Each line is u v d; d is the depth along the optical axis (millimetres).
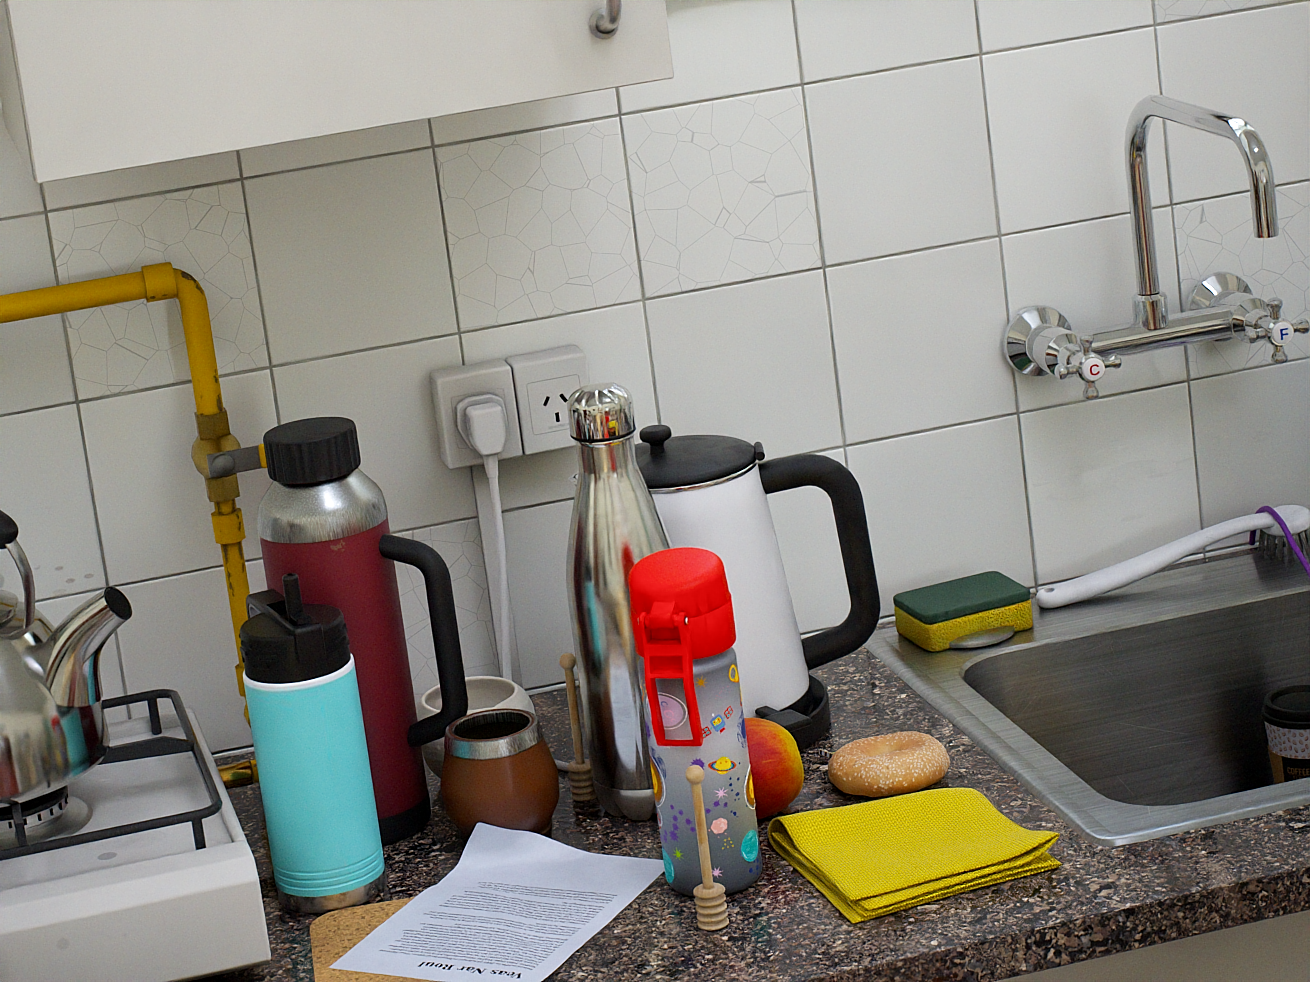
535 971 2008
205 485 2445
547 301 2481
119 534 2436
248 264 2424
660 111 2476
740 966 1980
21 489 2414
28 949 1999
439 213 2450
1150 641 2498
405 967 2036
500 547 2439
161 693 2306
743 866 2084
